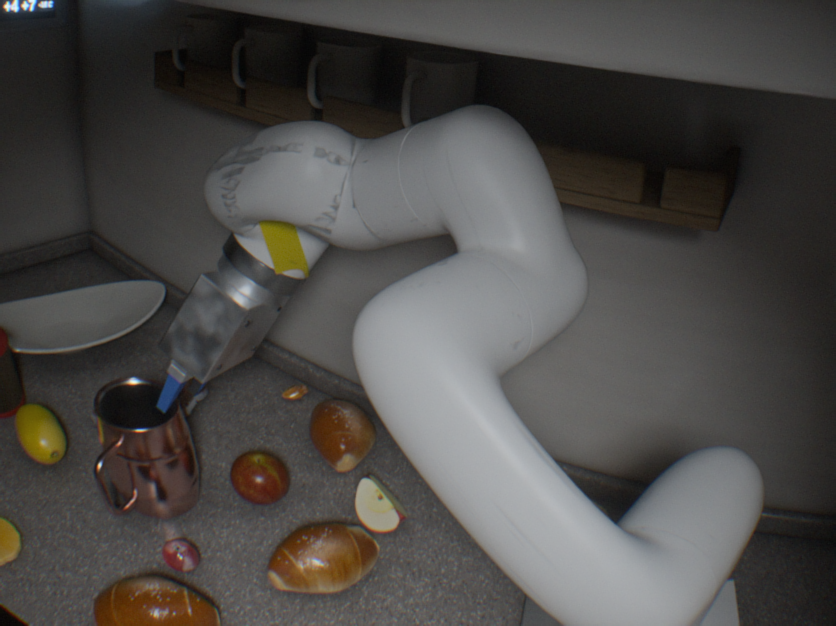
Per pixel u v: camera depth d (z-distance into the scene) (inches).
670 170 19.15
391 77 28.18
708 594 9.00
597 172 20.24
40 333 28.99
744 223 21.38
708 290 21.98
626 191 19.80
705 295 22.04
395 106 28.14
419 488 23.99
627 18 9.84
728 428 21.38
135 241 39.02
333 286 30.45
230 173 19.58
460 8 11.18
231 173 19.53
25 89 37.42
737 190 21.52
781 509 19.90
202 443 24.67
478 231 15.56
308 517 21.18
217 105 28.41
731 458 12.59
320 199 17.74
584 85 24.16
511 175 15.68
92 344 28.23
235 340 19.72
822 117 20.06
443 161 15.89
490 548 10.16
